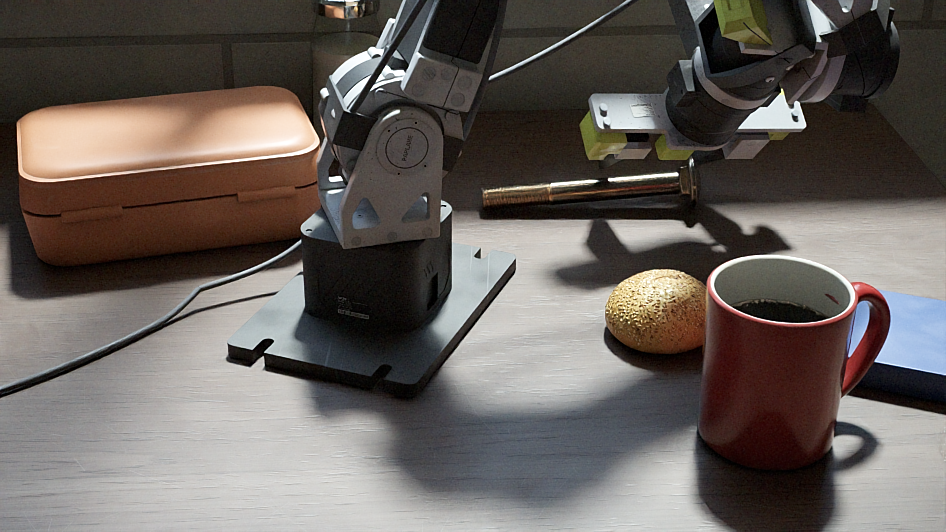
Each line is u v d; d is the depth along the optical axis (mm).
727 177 1137
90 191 972
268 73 1250
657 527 752
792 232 1053
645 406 852
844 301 789
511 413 845
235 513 761
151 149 995
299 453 809
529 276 992
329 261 900
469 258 995
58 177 965
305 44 1240
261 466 798
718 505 769
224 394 861
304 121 1046
